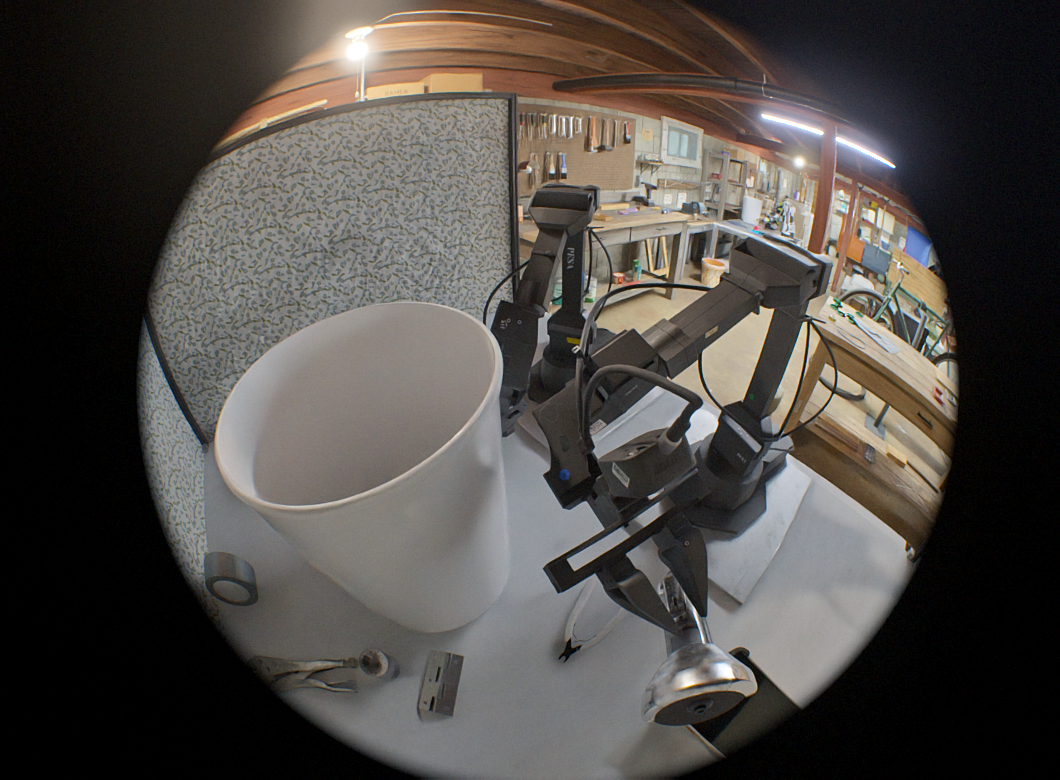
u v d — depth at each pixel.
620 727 0.294
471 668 0.368
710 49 1.146
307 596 0.413
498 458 0.319
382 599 0.285
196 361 0.551
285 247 0.626
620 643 0.401
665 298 3.458
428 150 0.742
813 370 1.536
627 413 0.765
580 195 0.506
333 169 0.610
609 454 0.226
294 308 0.715
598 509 0.278
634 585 0.225
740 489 0.515
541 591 0.470
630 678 0.356
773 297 0.300
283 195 0.557
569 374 0.757
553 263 0.507
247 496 0.171
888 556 0.406
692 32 0.992
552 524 0.564
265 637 0.324
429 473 0.210
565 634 0.407
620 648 0.394
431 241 0.893
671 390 0.170
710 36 0.973
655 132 2.968
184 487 0.427
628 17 0.814
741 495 0.524
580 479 0.275
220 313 0.565
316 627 0.373
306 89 1.068
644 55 1.392
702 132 3.380
